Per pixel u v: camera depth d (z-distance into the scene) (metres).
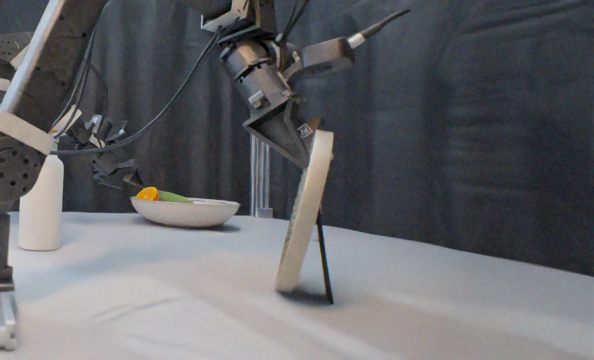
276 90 0.434
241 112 1.451
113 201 1.290
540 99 0.847
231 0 0.490
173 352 0.266
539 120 0.844
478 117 0.883
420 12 0.993
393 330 0.345
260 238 0.843
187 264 0.548
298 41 1.293
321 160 0.358
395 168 0.992
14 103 0.347
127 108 1.322
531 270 0.768
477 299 0.500
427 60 0.967
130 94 1.333
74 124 0.884
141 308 0.353
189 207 0.894
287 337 0.301
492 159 0.870
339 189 1.141
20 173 0.332
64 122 0.875
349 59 0.436
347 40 0.437
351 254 0.694
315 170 0.354
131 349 0.268
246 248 0.705
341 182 1.136
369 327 0.342
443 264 0.693
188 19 1.411
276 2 1.408
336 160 1.153
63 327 0.301
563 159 0.819
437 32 0.962
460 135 0.893
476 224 0.875
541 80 0.850
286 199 1.327
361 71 1.087
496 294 0.542
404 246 0.852
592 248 0.802
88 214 1.198
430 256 0.759
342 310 0.378
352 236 0.952
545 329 0.441
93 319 0.321
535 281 0.673
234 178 1.421
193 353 0.265
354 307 0.391
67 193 1.261
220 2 0.492
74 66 0.377
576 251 0.813
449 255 0.800
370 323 0.352
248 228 1.022
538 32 0.866
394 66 1.012
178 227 0.974
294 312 0.361
